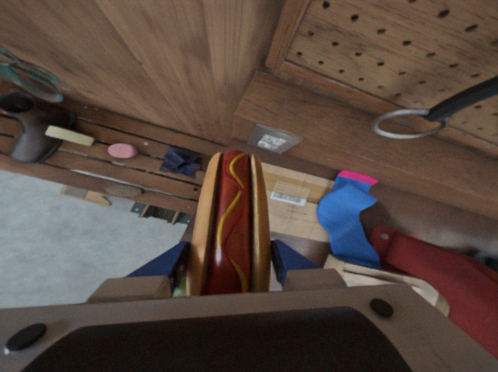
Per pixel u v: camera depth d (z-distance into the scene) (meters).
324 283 0.074
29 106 0.583
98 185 0.693
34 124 0.577
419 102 0.207
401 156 0.282
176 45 0.244
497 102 0.179
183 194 0.746
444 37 0.135
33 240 1.027
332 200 0.367
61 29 0.277
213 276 0.091
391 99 0.214
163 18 0.205
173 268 0.083
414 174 0.286
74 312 0.050
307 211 0.369
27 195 1.030
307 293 0.061
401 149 0.283
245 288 0.089
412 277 0.349
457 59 0.148
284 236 0.363
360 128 0.271
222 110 0.420
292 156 0.372
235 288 0.086
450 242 0.435
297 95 0.255
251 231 0.113
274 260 0.101
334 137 0.263
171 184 0.739
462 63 0.150
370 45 0.156
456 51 0.142
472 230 0.448
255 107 0.244
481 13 0.116
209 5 0.176
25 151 0.612
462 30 0.127
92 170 0.691
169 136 0.745
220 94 0.347
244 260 0.097
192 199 0.772
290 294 0.060
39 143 0.616
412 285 0.346
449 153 0.299
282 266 0.089
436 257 0.302
